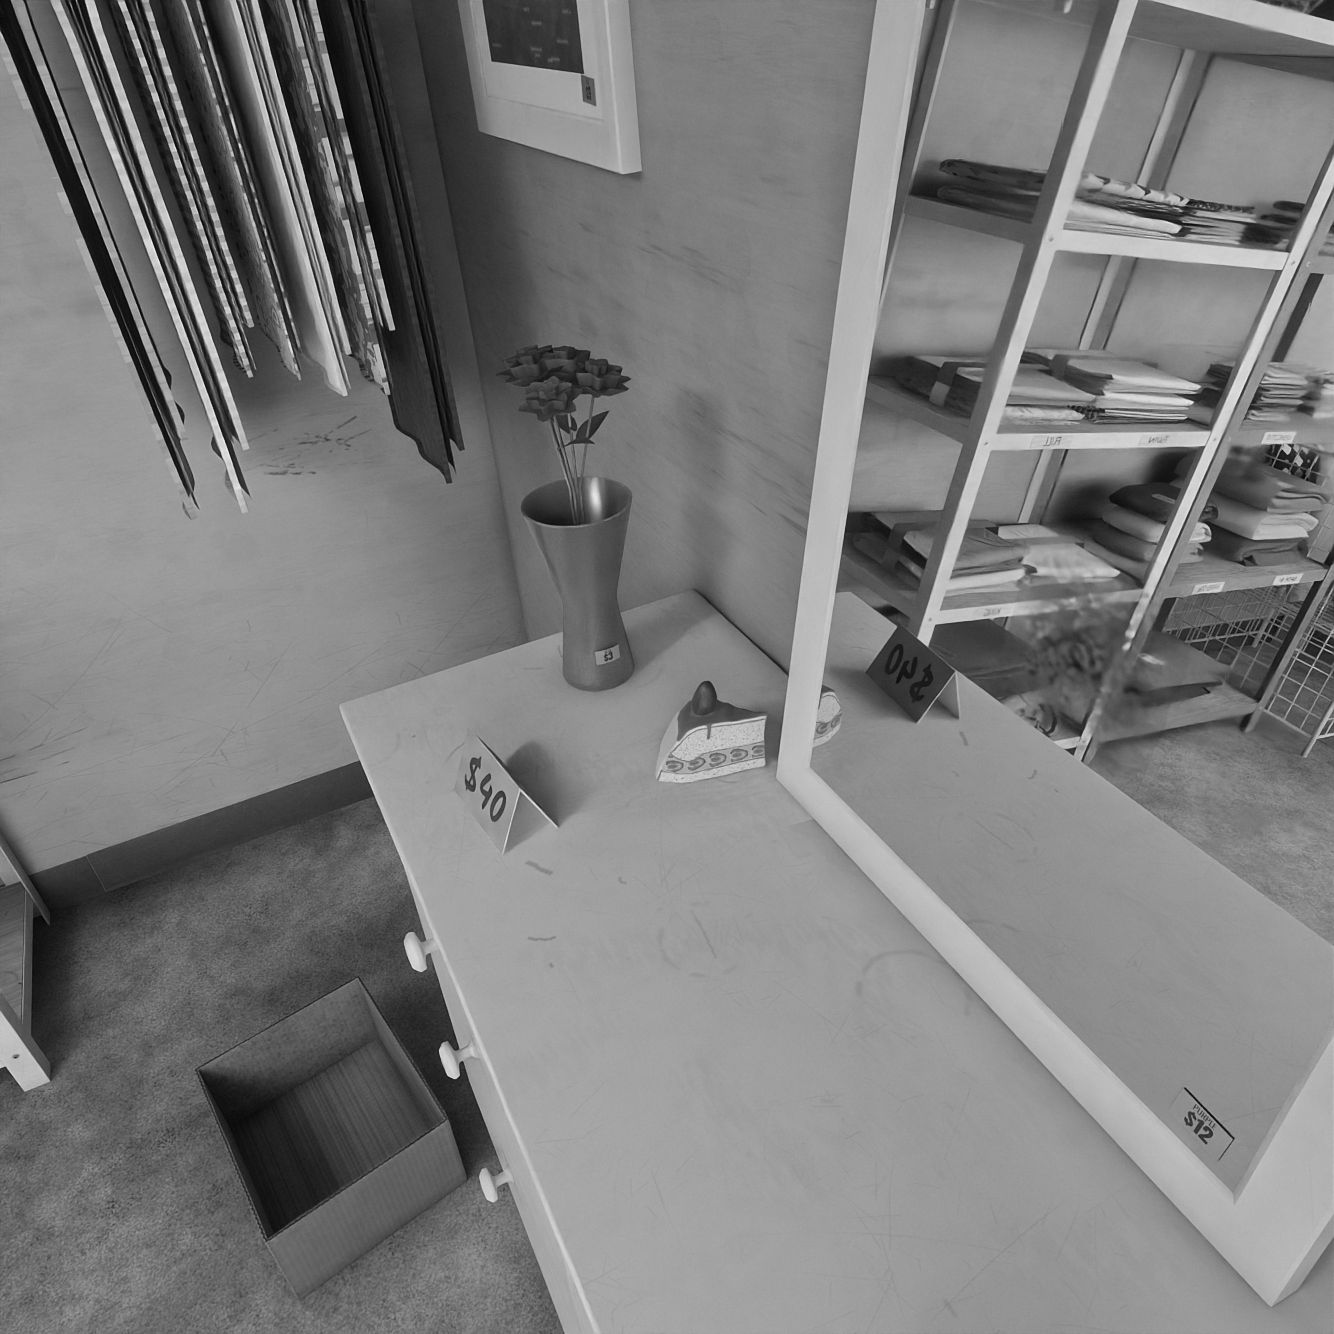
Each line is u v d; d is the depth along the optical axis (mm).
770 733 1042
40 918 2037
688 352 1102
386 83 1208
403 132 1645
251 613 1927
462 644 2169
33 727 1855
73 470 1675
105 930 1998
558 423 990
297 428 1797
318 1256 1404
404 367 1546
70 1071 1749
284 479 1830
